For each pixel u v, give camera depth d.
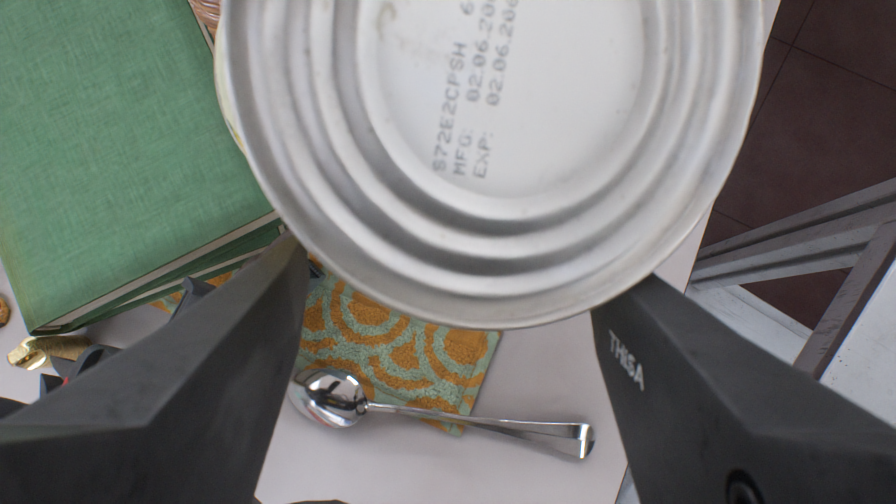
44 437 0.058
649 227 0.103
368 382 0.394
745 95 0.102
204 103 0.354
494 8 0.089
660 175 0.102
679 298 0.101
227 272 0.408
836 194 1.098
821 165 1.105
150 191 0.351
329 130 0.085
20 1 0.371
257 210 0.345
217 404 0.090
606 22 0.095
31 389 0.418
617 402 0.111
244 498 0.103
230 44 0.080
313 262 0.401
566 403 0.386
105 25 0.364
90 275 0.350
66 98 0.362
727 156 0.103
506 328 0.096
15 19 0.370
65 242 0.353
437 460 0.390
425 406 0.389
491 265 0.096
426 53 0.088
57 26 0.367
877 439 0.065
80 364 0.302
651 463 0.099
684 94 0.100
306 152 0.085
